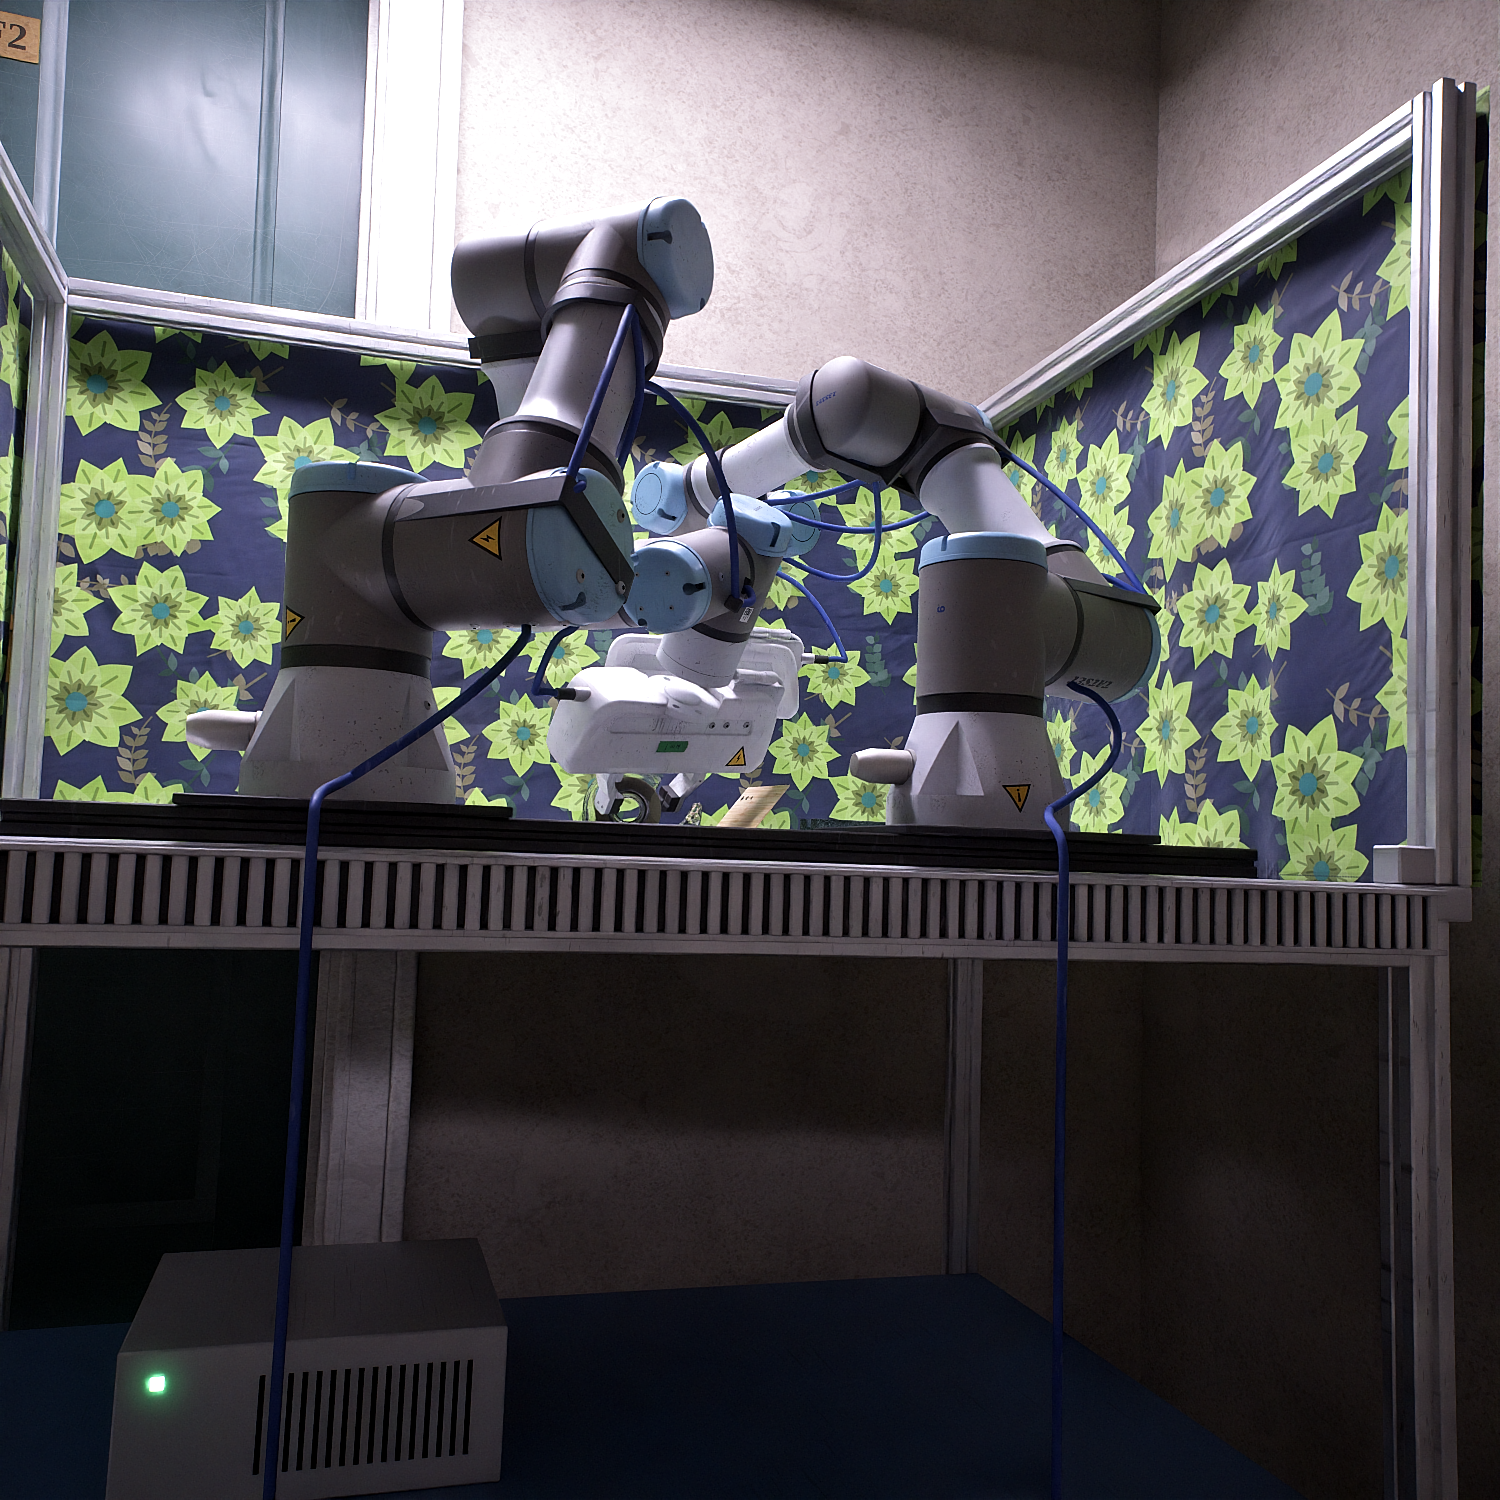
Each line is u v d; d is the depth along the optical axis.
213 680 1.518
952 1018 1.705
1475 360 1.025
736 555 0.947
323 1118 1.633
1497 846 1.415
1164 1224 1.908
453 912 0.760
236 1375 1.030
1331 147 1.712
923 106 1.956
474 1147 1.685
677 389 1.648
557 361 0.853
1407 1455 0.967
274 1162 1.700
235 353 1.543
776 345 1.867
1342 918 0.921
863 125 1.925
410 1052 1.642
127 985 1.672
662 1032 1.764
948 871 0.877
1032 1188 1.910
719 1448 1.151
